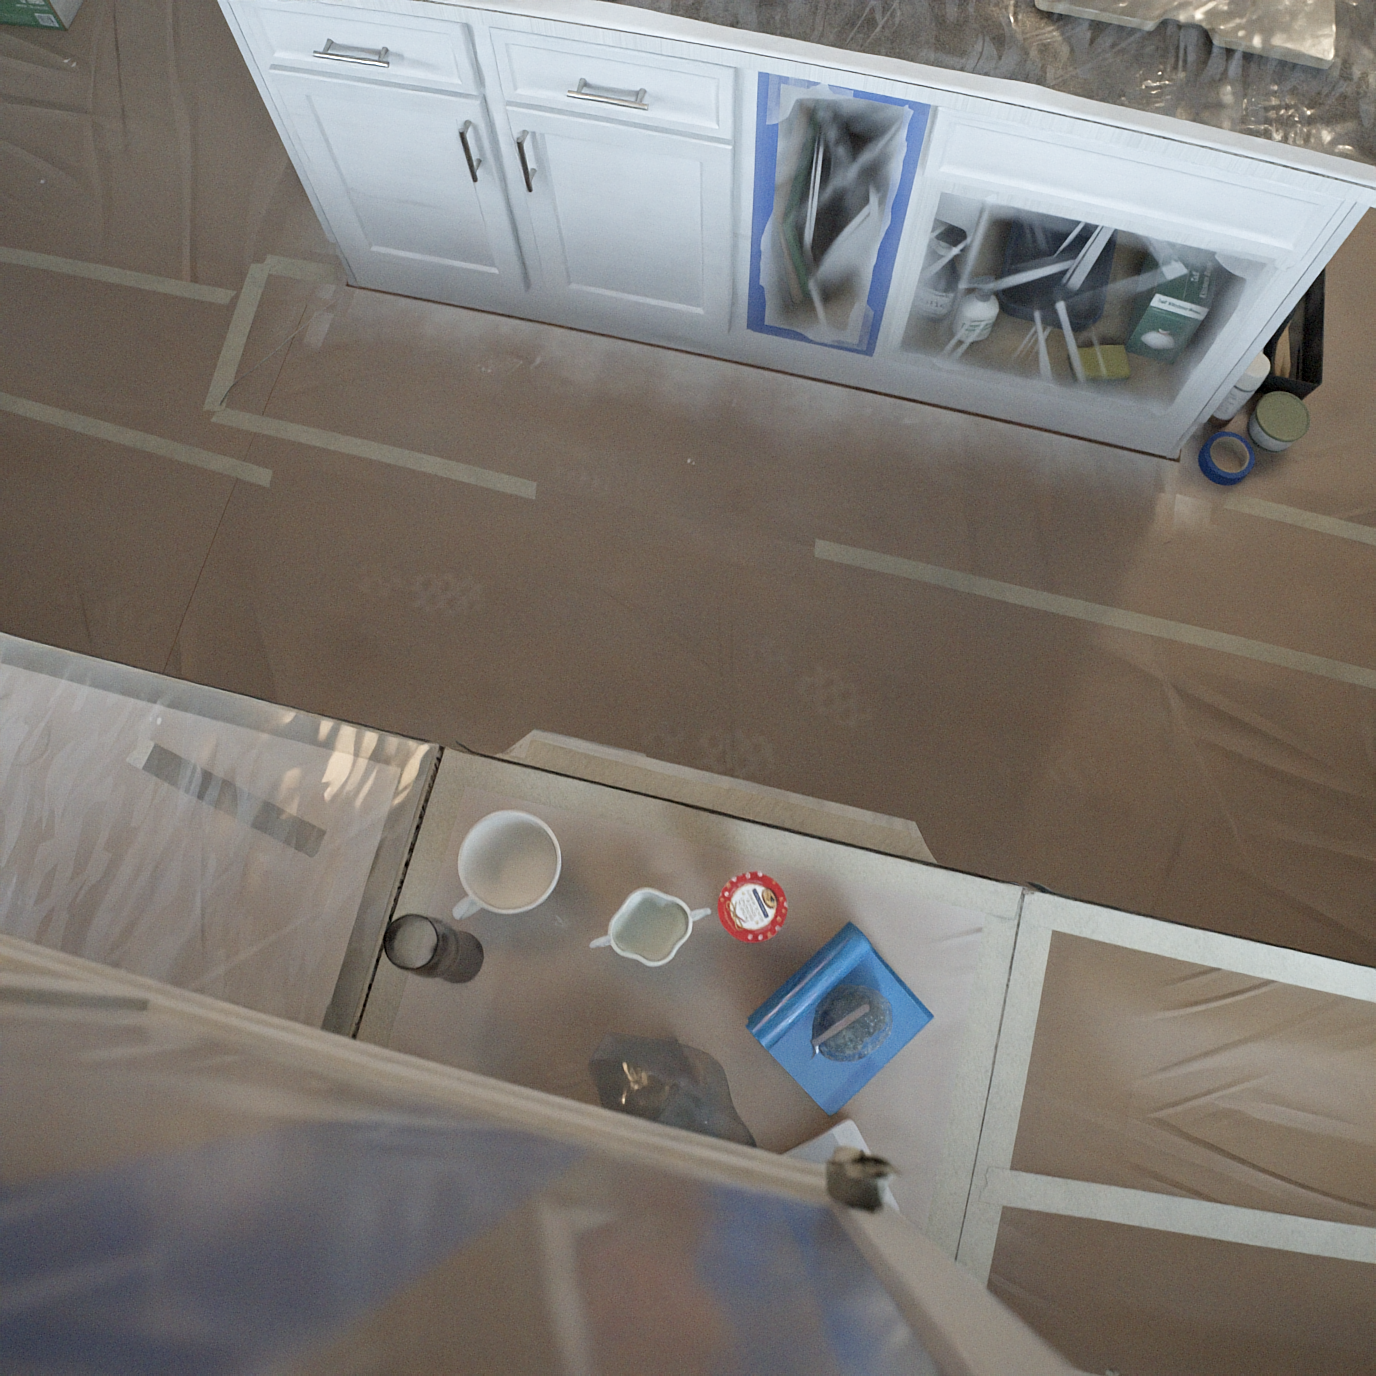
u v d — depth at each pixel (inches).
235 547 96.87
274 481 98.46
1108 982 51.45
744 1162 31.99
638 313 95.69
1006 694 92.32
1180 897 87.76
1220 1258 48.91
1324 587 94.40
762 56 65.69
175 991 35.15
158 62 111.59
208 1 113.68
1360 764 90.27
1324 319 101.27
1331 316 101.35
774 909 48.33
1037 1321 47.94
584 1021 51.39
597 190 82.22
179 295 103.78
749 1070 50.72
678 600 94.90
